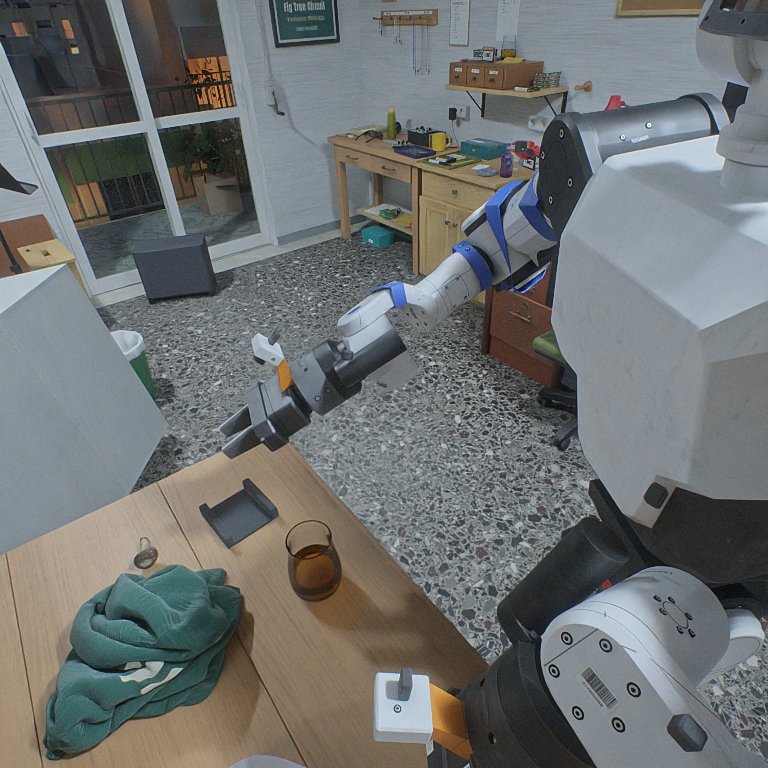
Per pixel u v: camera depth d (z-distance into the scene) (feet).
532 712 0.988
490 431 7.283
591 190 1.288
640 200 1.132
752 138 0.942
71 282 5.934
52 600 2.606
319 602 2.540
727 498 0.973
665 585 1.024
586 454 1.569
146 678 2.090
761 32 0.772
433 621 2.440
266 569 2.702
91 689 2.021
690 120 1.547
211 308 10.646
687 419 0.964
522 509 6.150
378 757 2.008
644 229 1.085
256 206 12.781
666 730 0.776
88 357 6.003
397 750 2.024
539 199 1.954
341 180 12.602
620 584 1.040
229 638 2.315
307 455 7.036
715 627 0.996
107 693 2.015
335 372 2.259
